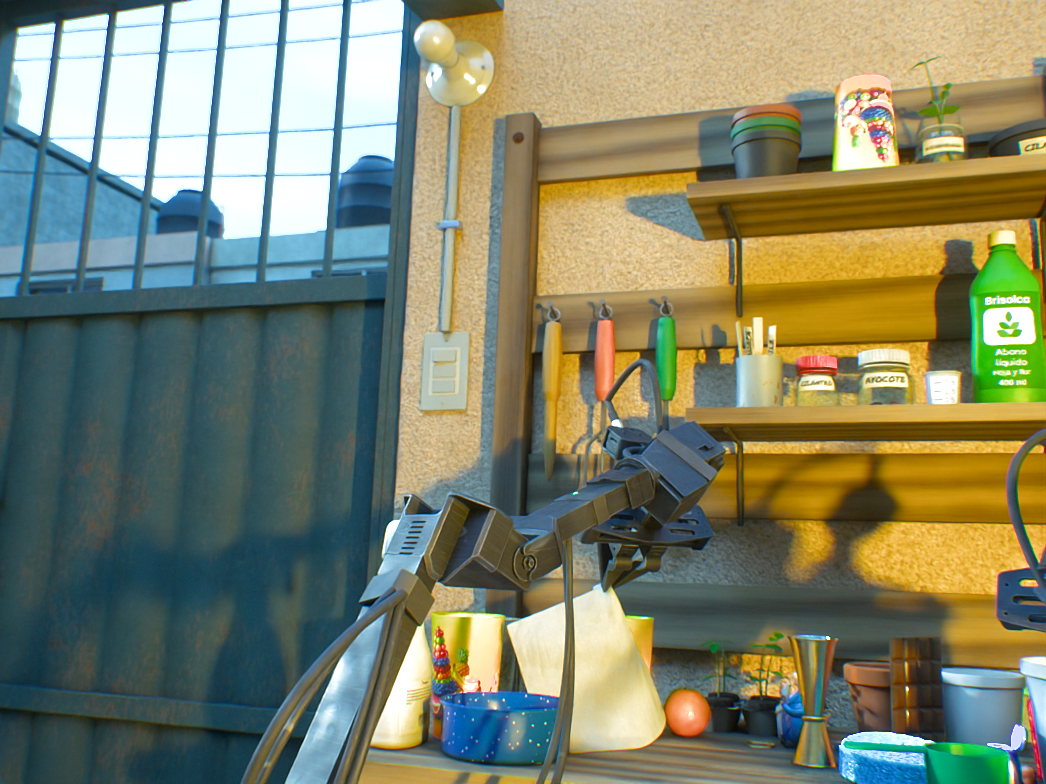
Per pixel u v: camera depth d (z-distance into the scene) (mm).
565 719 813
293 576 1667
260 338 1787
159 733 1697
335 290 1732
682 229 1445
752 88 1454
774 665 1294
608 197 1491
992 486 1233
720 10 1493
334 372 1716
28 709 1761
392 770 920
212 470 1753
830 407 1145
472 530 713
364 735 615
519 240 1468
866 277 1352
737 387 1242
